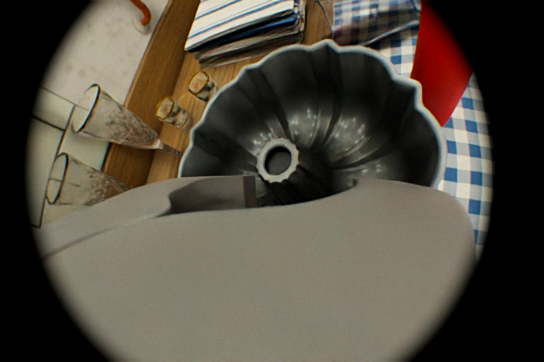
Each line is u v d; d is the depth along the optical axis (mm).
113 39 354
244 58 392
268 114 300
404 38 260
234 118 288
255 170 306
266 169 212
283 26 305
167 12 429
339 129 262
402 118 186
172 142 422
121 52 372
